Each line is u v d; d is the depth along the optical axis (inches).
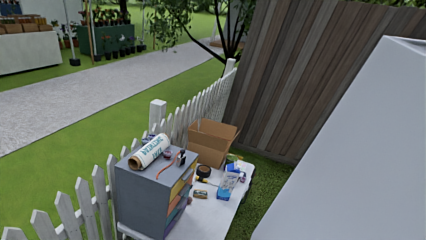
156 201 38.28
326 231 15.90
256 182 113.15
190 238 47.77
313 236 17.65
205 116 90.45
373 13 78.19
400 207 10.02
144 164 36.27
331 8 81.98
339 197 16.35
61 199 34.77
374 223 11.24
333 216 15.90
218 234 49.16
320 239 16.24
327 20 84.28
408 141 11.59
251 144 128.08
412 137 11.43
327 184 19.80
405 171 10.78
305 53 92.91
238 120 122.65
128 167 37.29
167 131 61.94
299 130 112.15
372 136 15.70
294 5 86.18
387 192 11.36
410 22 76.00
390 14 76.91
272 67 101.38
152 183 35.88
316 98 100.92
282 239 25.48
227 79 97.67
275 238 28.69
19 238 30.51
